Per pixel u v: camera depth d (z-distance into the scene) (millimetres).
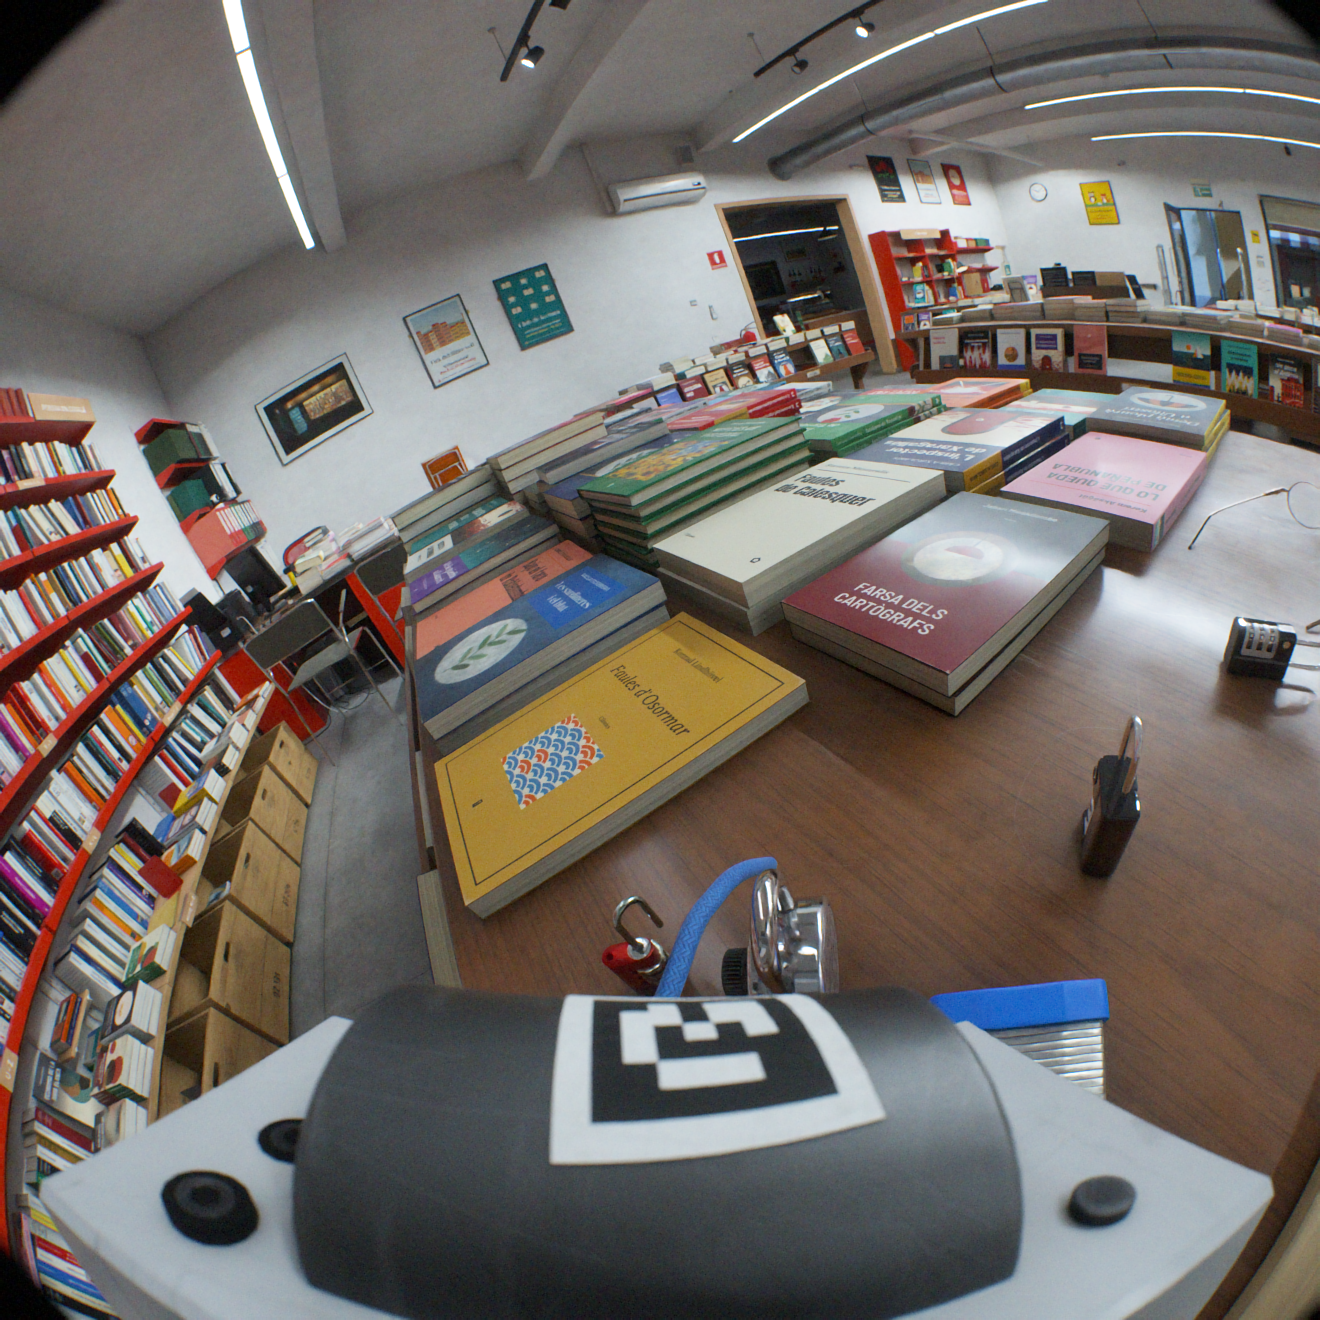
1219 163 2176
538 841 251
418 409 3881
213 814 1398
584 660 397
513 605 468
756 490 514
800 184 4424
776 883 133
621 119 3041
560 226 3703
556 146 2851
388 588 2233
